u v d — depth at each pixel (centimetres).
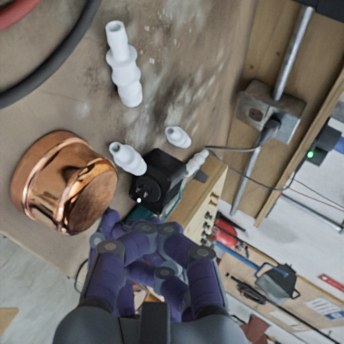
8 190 24.7
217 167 75.6
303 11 45.9
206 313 18.9
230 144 88.6
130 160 35.7
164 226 28.0
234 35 50.7
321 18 48.1
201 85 49.4
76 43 21.9
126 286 37.8
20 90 20.0
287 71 55.8
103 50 26.0
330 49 51.1
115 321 17.1
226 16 44.1
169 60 36.5
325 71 54.7
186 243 25.7
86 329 16.4
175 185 43.6
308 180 108.8
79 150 25.3
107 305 19.3
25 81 20.3
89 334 16.3
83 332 16.3
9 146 22.6
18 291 216.4
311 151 74.0
